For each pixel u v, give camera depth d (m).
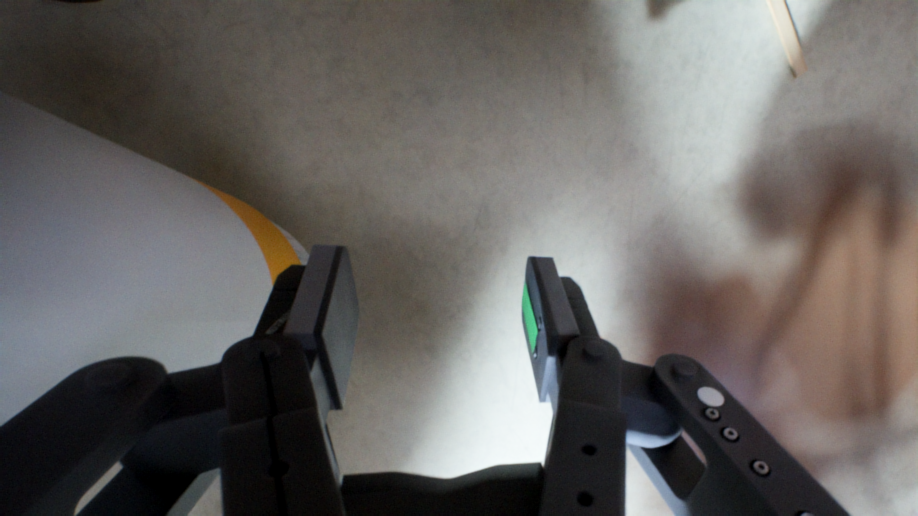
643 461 0.104
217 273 0.118
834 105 0.216
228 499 0.057
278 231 0.163
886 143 0.221
